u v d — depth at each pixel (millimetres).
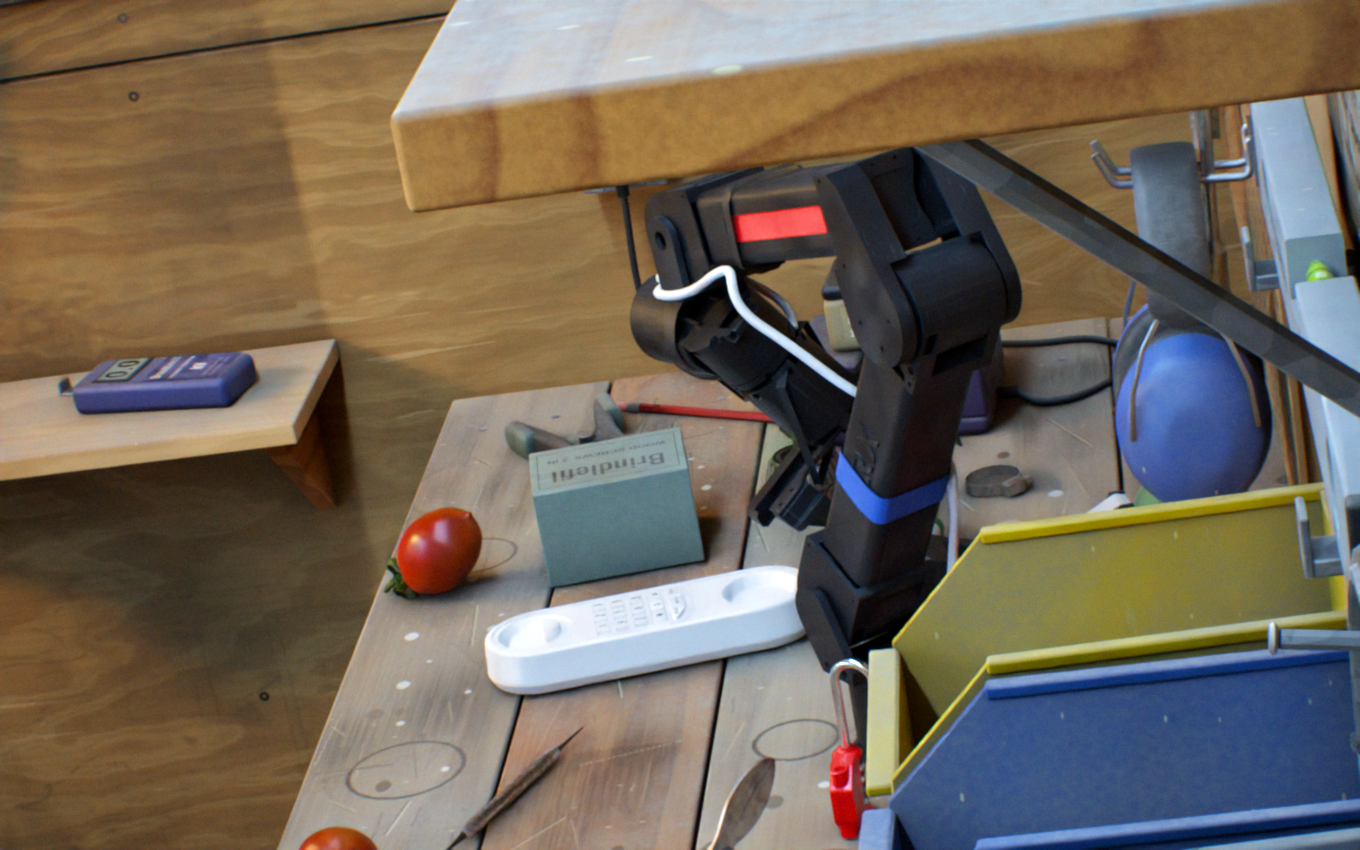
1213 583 1713
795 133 560
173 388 2874
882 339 1980
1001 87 554
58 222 2974
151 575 3097
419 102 568
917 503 2100
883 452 2057
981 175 661
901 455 2052
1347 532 1057
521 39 596
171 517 3073
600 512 2516
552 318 2972
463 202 569
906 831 1582
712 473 2696
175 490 3063
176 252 2976
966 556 1715
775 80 557
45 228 2978
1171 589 1716
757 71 557
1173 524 1702
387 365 3001
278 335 2998
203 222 2964
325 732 2374
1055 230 665
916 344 1968
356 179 2938
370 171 2934
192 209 2957
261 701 3137
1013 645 1732
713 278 2139
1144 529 1704
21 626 3128
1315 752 1547
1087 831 1409
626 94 560
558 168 566
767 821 2149
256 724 3146
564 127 563
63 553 3096
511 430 2797
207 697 3140
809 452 2246
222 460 3048
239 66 2908
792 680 2330
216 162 2942
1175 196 1752
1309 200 1311
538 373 2993
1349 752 1545
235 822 3188
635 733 2294
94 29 2904
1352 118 1274
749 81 557
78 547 3092
